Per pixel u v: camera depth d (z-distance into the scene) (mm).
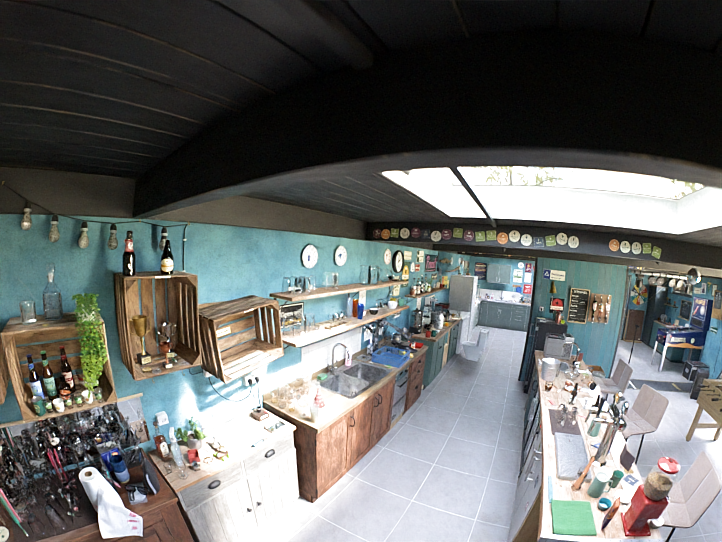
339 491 2120
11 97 224
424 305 5048
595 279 3782
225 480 1348
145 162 918
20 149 457
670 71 162
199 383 1630
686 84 151
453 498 2000
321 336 2268
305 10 266
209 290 1685
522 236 2326
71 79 290
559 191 1782
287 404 2120
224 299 1791
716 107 128
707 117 143
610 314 3634
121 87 390
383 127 407
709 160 156
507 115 309
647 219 1399
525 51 279
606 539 589
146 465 937
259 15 290
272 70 448
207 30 302
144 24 242
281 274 2237
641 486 645
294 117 507
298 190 1620
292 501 1861
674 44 141
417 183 1548
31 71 200
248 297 1894
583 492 940
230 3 253
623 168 268
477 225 2548
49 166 691
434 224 2775
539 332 3907
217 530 1218
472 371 5088
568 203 1752
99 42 235
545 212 1857
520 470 2134
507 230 2399
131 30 245
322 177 547
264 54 393
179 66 381
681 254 1466
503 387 4317
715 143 144
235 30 316
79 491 685
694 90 145
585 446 1290
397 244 3965
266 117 553
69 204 852
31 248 726
